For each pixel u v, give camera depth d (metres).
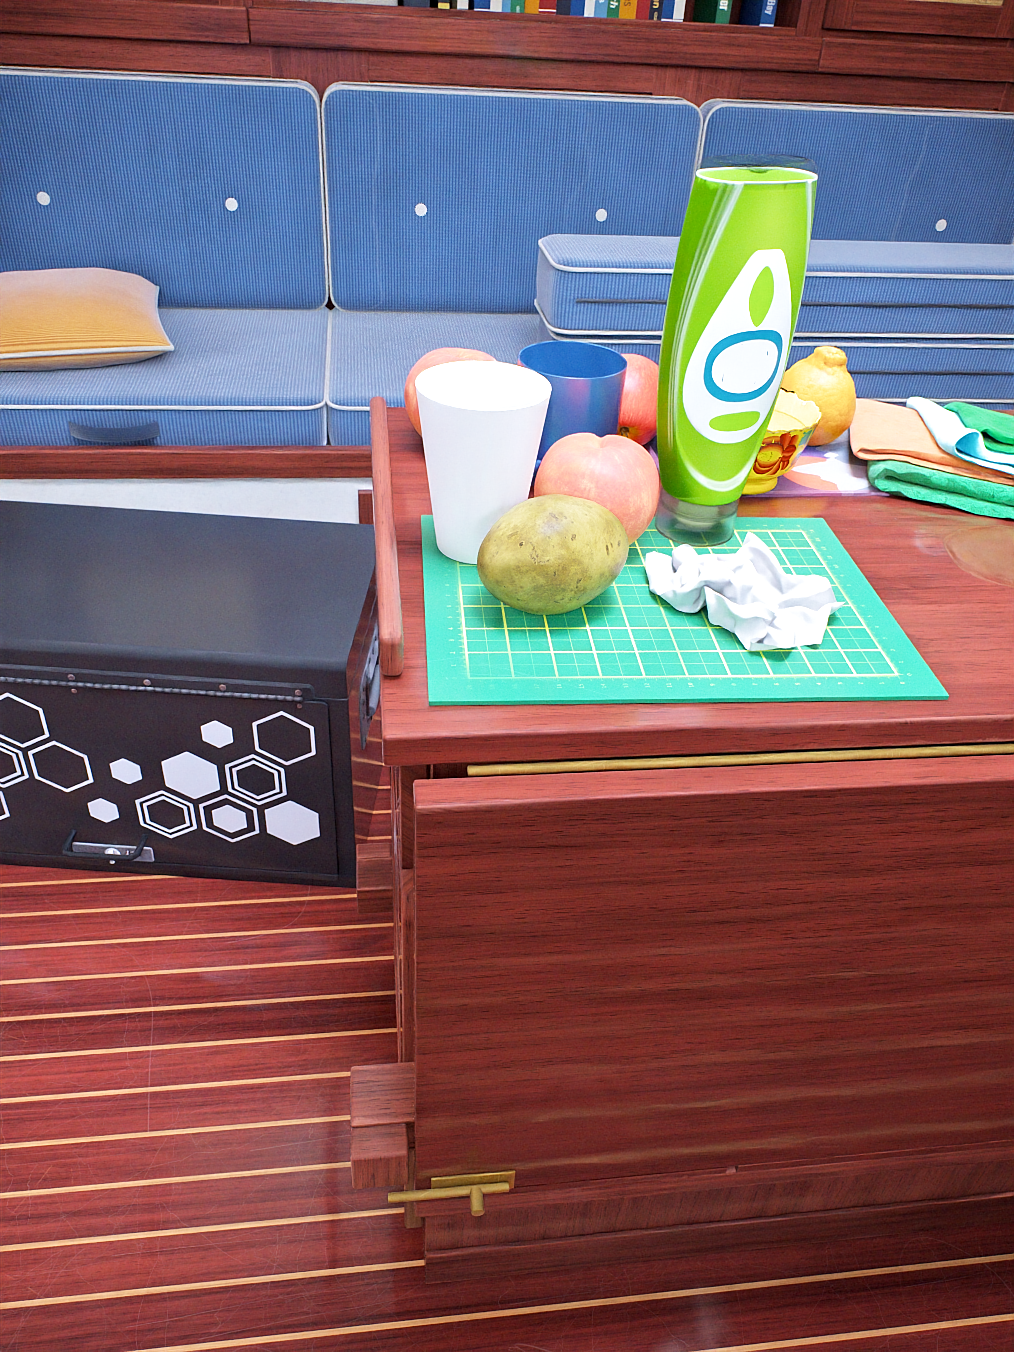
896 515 0.788
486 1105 0.714
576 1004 0.658
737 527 0.751
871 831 0.594
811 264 1.705
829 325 1.755
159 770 1.307
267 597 1.314
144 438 1.696
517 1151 0.756
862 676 0.605
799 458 0.859
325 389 1.784
